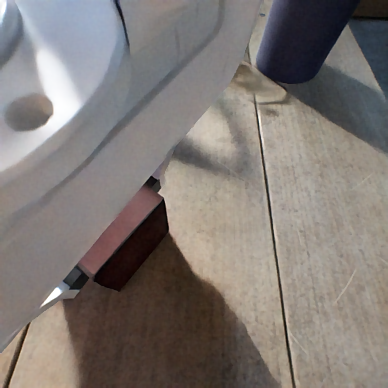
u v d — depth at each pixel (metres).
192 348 0.131
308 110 0.225
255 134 0.207
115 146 0.064
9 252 0.051
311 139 0.207
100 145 0.060
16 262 0.055
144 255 0.142
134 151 0.074
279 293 0.147
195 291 0.145
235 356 0.130
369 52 1.683
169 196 0.174
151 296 0.142
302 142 0.205
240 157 0.194
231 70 0.109
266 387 0.124
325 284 0.150
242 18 0.085
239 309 0.141
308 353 0.132
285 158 0.196
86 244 0.079
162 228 0.144
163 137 0.086
